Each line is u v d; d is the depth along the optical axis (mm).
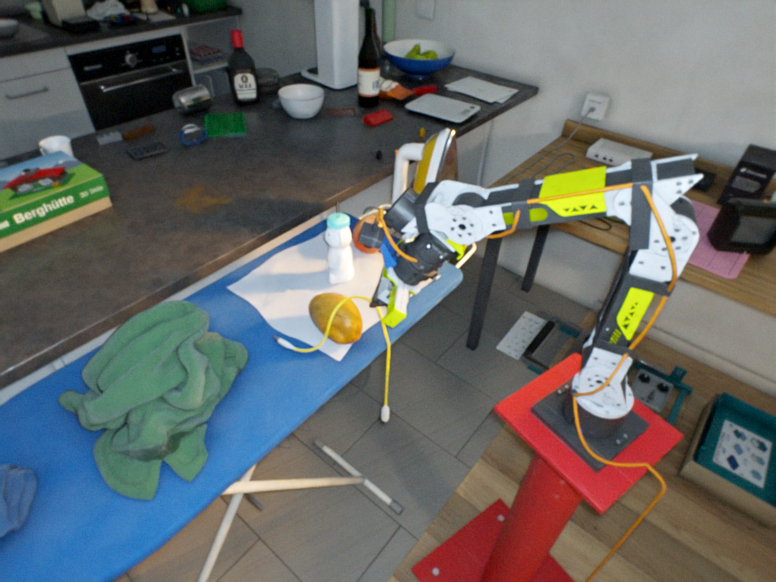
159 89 2660
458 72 2028
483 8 1910
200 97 1567
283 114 1618
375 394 1862
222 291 967
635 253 617
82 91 2376
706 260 1305
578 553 1448
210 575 1369
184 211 1147
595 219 1448
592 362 717
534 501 963
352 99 1746
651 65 1644
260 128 1525
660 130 1723
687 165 540
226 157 1366
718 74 1540
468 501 1557
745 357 1928
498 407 850
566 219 591
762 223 1277
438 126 1587
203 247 1042
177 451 687
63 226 1084
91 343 1088
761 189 1446
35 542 602
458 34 2029
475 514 1526
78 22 2270
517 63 1931
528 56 1890
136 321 699
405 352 2031
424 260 717
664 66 1622
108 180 1246
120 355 679
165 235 1071
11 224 998
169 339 686
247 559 1405
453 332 2129
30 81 2201
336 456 1632
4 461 680
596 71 1762
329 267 960
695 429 1778
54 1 2257
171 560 1395
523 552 1087
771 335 1825
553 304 2293
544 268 2335
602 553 1450
